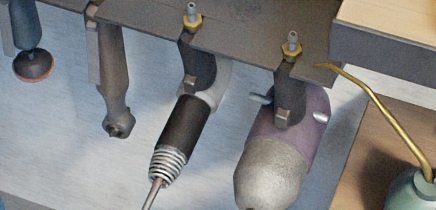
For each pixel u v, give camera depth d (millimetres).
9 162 1631
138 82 1295
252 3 1023
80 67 1319
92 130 1442
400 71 646
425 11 647
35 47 1199
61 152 1533
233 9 1018
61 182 1617
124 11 1018
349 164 1051
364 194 1029
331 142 1238
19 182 1678
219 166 1387
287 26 1005
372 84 1117
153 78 1274
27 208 1751
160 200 1536
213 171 1404
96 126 1428
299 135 1073
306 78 964
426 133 1072
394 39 624
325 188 1328
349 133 1208
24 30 1106
